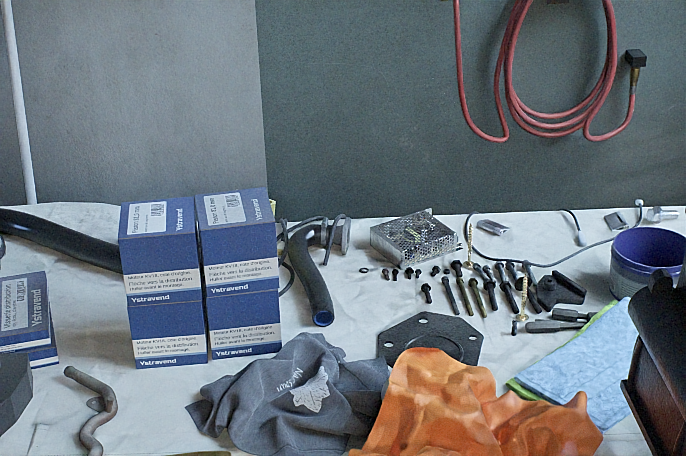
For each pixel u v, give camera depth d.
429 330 1.596
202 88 2.823
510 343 1.569
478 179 3.034
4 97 2.787
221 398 1.430
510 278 1.723
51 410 1.460
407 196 3.041
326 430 1.386
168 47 2.758
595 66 2.889
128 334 1.614
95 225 1.911
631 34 2.851
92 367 1.544
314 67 2.820
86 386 1.487
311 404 1.420
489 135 2.966
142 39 2.741
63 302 1.695
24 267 1.792
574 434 1.314
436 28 2.795
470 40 2.820
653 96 2.949
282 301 1.682
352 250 1.813
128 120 2.850
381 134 2.936
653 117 2.982
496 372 1.509
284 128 2.901
